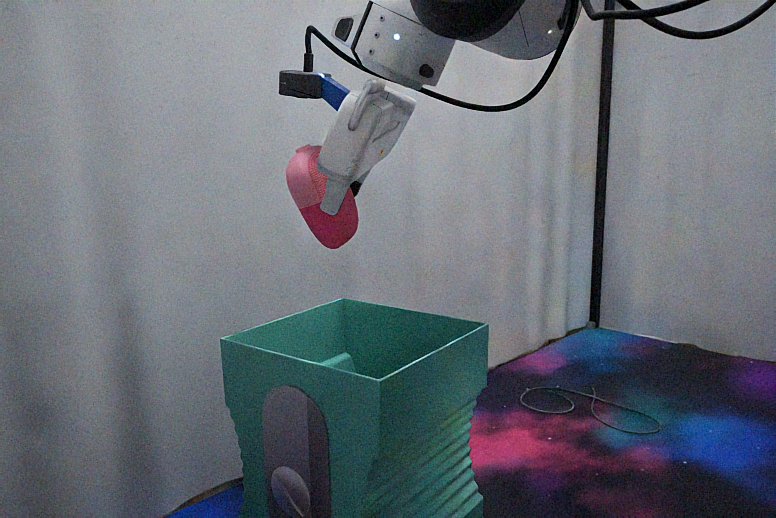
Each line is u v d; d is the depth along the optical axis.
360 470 0.619
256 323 0.977
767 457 1.033
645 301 1.624
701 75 1.454
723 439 1.093
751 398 1.255
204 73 0.877
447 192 1.246
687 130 1.490
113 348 0.837
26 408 0.768
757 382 1.332
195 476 0.948
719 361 1.454
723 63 1.424
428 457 0.717
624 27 1.569
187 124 0.869
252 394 0.699
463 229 1.307
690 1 0.422
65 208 0.765
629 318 1.655
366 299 1.141
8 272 0.736
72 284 0.782
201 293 0.917
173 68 0.843
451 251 1.278
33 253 0.747
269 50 0.928
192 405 0.929
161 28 0.823
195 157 0.884
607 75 1.579
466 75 1.251
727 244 1.471
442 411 0.687
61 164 0.756
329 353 0.867
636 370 1.408
